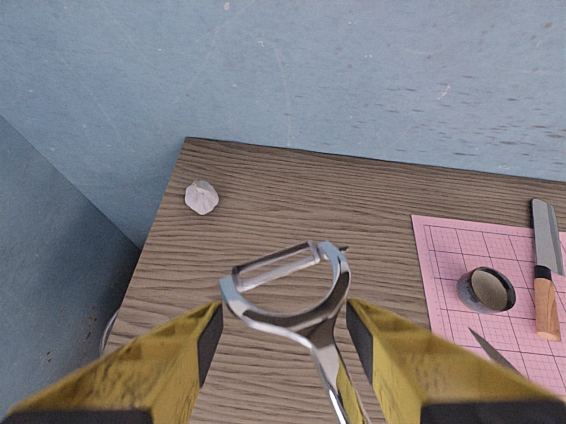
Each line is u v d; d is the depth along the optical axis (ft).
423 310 1.376
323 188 1.723
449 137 1.675
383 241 1.560
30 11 1.264
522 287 1.468
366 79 1.399
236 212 1.588
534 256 1.571
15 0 1.229
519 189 1.837
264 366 1.200
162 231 1.494
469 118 1.544
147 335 0.306
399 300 1.393
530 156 1.748
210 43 1.314
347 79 1.409
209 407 1.112
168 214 1.550
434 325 1.333
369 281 1.433
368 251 1.521
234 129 1.786
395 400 0.241
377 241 1.557
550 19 1.102
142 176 2.364
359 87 1.442
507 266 1.525
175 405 0.237
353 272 1.452
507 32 1.157
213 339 0.355
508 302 1.264
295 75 1.417
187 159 1.764
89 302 3.030
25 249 2.173
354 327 0.365
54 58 1.462
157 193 2.591
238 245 1.484
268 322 0.361
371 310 0.377
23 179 2.088
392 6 1.115
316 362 0.330
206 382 1.155
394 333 0.299
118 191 2.627
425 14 1.128
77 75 1.541
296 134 1.772
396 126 1.641
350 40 1.243
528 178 1.895
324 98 1.519
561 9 1.071
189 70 1.449
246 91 1.528
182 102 1.635
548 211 1.744
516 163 1.812
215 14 1.202
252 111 1.645
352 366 1.225
